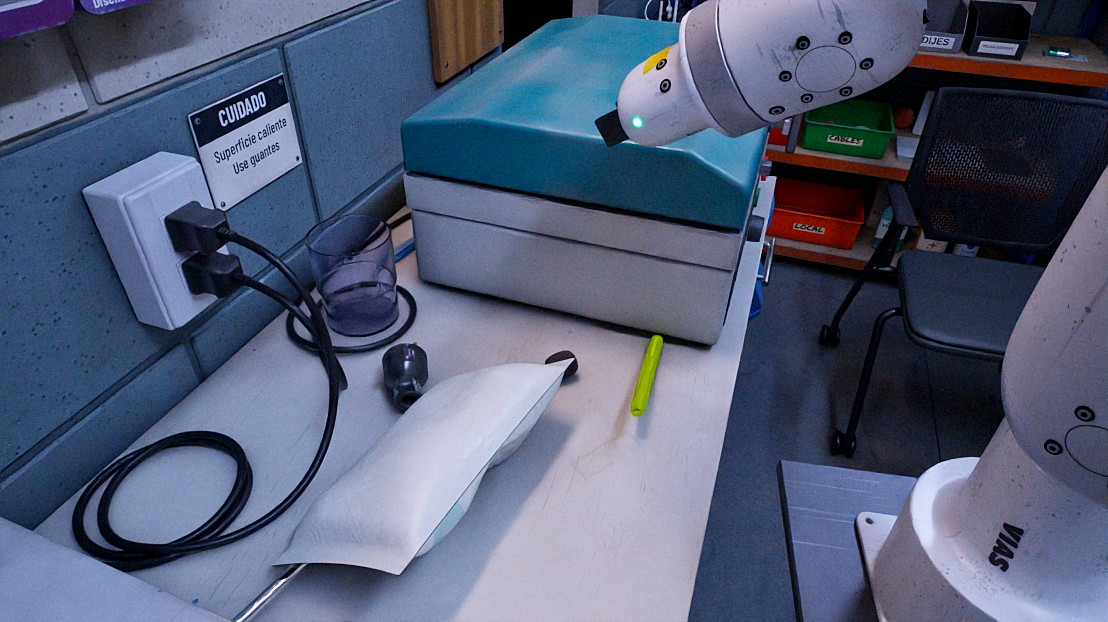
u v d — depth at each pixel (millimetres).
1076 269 195
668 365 652
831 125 2234
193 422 580
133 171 496
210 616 355
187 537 482
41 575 359
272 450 557
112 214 475
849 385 2039
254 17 592
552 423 587
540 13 1673
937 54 1996
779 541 1596
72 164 466
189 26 531
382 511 418
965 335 1471
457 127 616
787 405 1964
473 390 512
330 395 533
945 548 370
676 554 486
